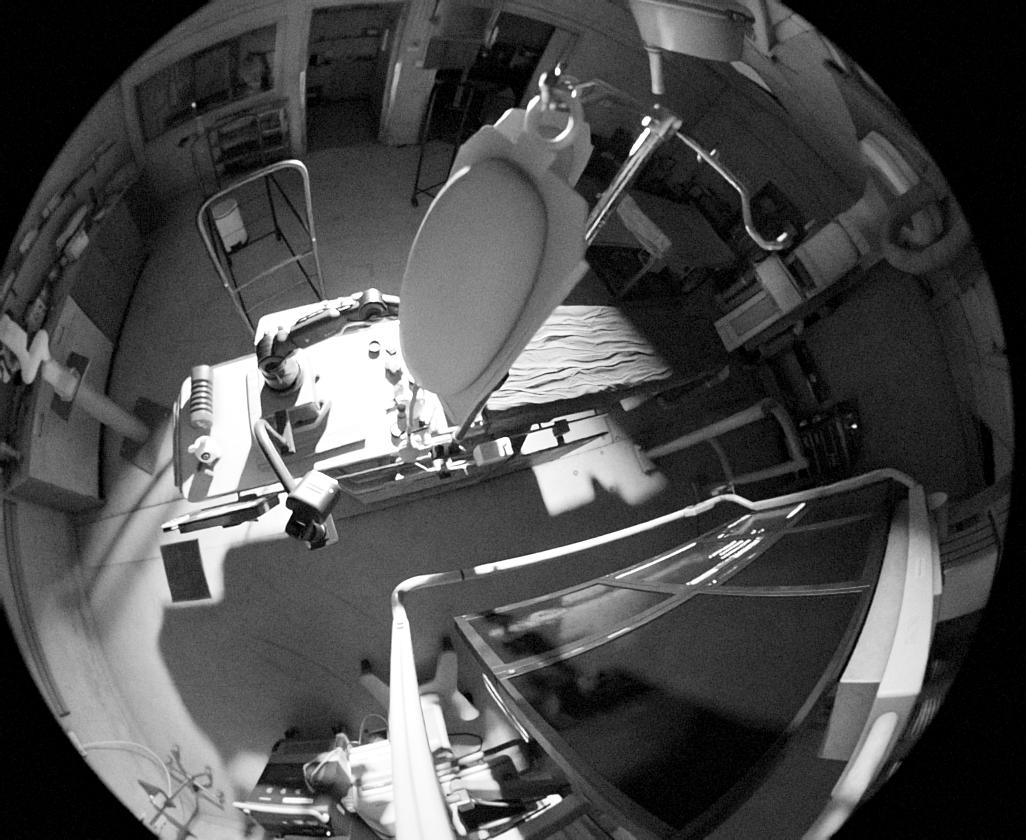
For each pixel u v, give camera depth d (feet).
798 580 1.130
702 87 6.463
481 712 4.881
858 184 2.875
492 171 0.454
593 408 4.343
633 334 4.719
